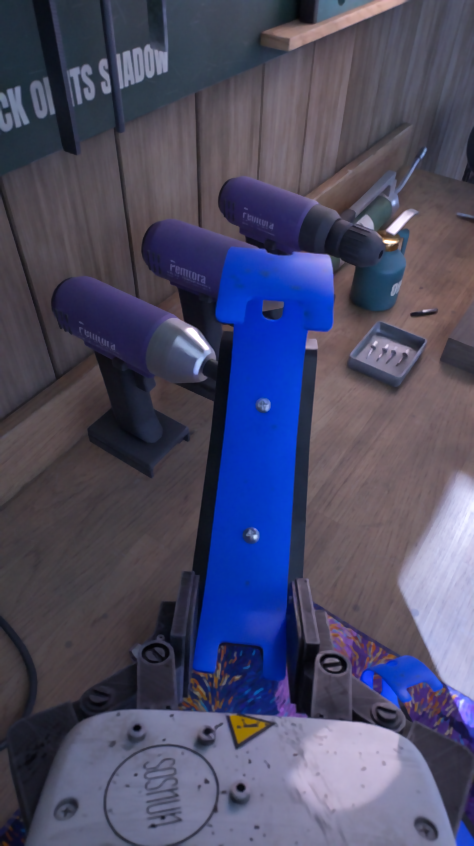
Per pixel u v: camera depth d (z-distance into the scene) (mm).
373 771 138
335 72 911
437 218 1153
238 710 507
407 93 1218
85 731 145
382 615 573
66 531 628
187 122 664
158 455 615
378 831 123
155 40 502
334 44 870
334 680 176
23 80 447
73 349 672
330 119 969
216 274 572
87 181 576
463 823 424
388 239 860
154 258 601
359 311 927
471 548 629
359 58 960
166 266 599
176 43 566
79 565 601
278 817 123
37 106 467
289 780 133
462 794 151
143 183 647
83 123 513
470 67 1526
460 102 1594
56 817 124
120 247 662
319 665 182
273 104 799
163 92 580
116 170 603
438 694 522
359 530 641
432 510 663
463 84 1541
